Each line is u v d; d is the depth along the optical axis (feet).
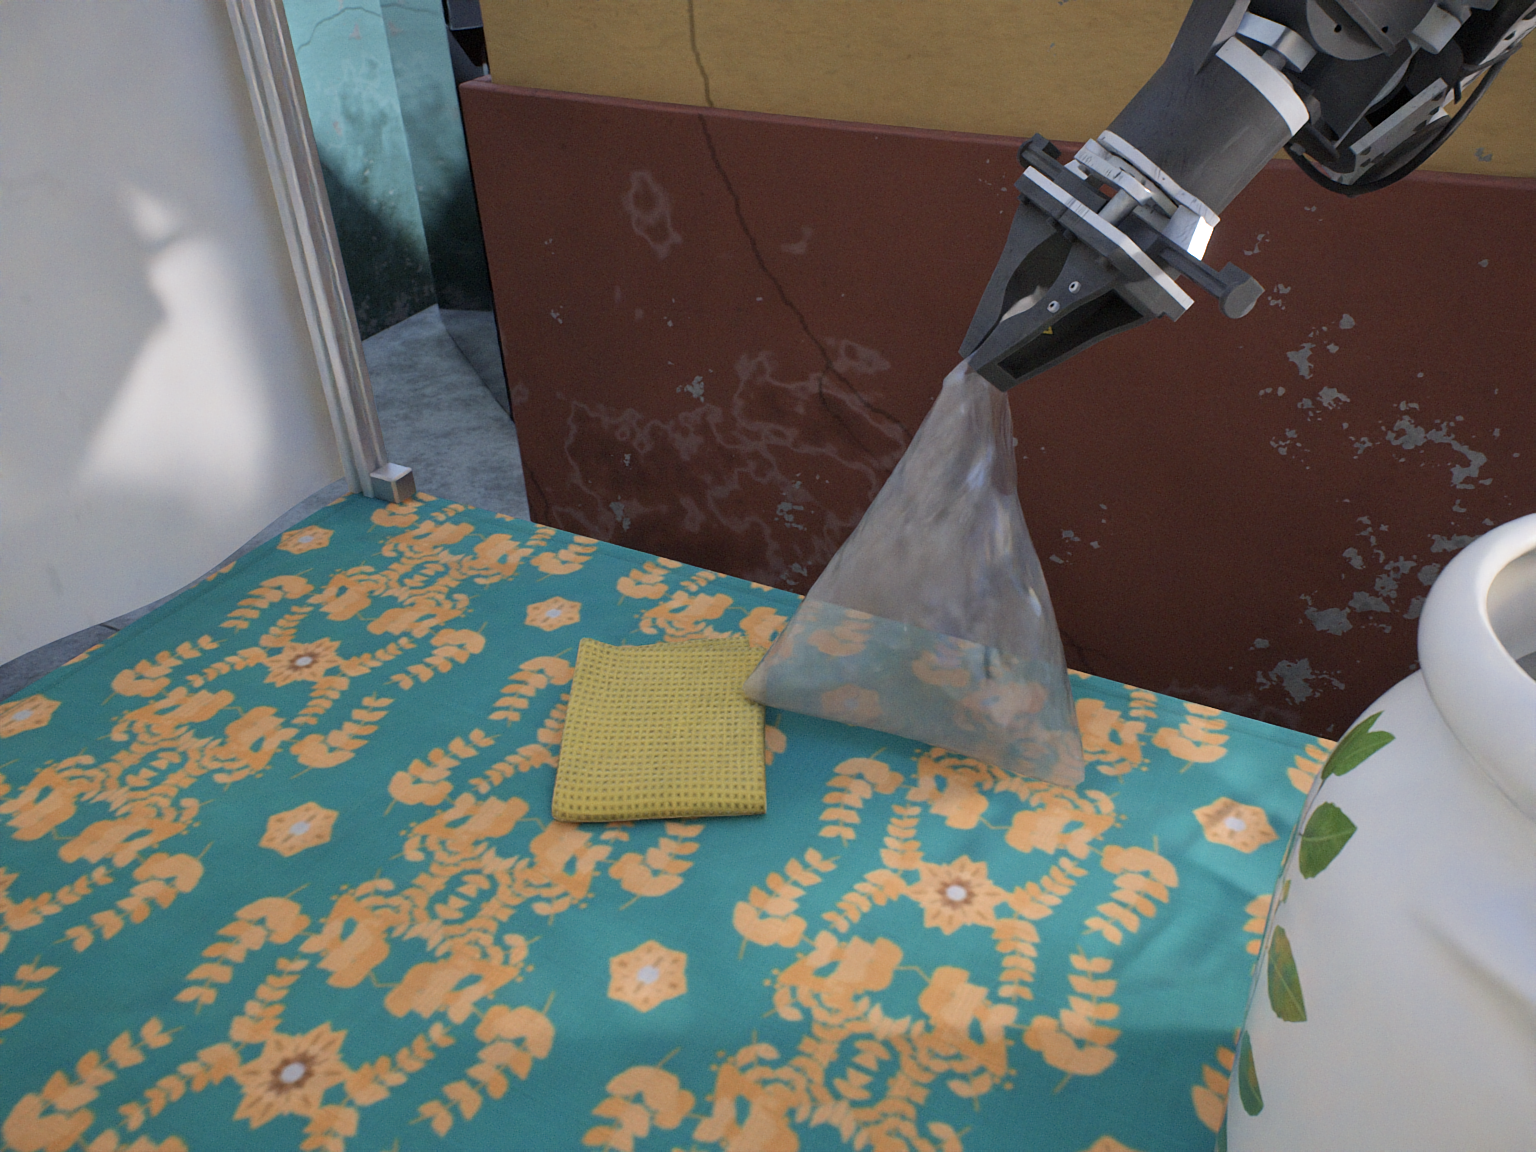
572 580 2.407
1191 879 1.750
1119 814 1.854
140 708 2.126
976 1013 1.577
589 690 2.051
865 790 1.906
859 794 1.899
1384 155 2.191
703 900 1.737
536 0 3.878
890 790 1.905
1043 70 3.305
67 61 2.054
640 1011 1.593
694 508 4.482
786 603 2.322
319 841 1.856
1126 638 3.930
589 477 4.643
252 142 2.391
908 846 1.810
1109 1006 1.583
